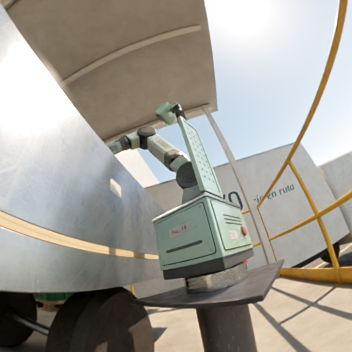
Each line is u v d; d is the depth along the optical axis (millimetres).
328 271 723
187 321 1078
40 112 238
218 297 248
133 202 600
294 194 2870
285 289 1065
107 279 300
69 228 254
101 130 3564
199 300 262
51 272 178
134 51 2263
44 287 154
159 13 1776
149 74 2694
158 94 3102
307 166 3051
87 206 329
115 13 1642
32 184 198
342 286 519
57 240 216
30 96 212
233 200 3227
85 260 263
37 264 161
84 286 229
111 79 2608
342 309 335
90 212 333
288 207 2790
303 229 2472
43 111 247
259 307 929
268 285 214
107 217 396
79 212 296
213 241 329
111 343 287
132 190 626
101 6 1487
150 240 645
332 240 2118
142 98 3110
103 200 402
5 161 154
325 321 346
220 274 338
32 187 197
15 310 484
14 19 1052
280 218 2743
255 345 249
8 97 162
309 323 410
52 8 1230
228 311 296
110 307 368
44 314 1132
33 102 220
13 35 147
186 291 379
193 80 2945
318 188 2728
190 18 1898
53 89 281
